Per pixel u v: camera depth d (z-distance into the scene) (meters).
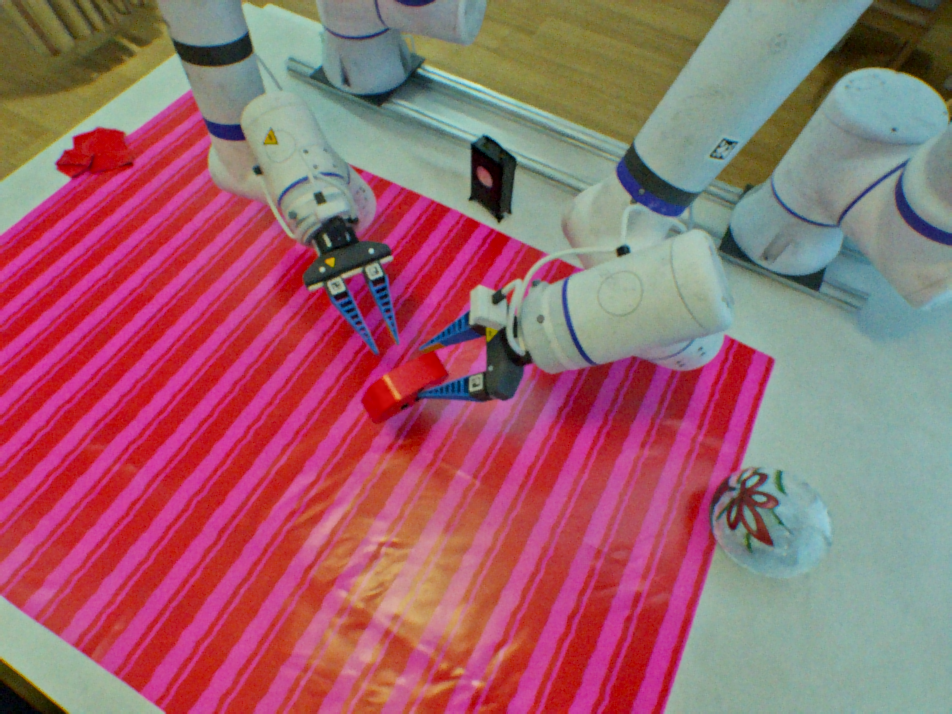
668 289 0.436
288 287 0.911
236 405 0.808
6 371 0.820
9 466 0.755
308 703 0.635
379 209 0.999
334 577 0.700
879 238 0.705
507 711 0.636
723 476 0.779
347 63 1.055
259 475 0.760
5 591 0.681
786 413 0.832
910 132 0.672
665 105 0.508
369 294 0.908
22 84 2.420
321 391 0.823
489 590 0.699
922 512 0.766
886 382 0.863
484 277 0.933
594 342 0.485
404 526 0.734
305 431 0.792
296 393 0.820
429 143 1.086
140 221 0.967
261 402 0.811
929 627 0.696
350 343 0.863
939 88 2.617
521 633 0.677
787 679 0.663
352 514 0.739
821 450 0.805
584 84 2.545
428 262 0.944
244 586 0.692
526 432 0.803
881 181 0.693
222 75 0.666
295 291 0.907
